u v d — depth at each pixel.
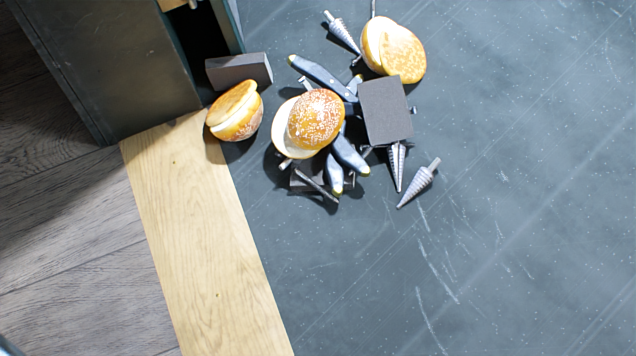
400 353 1.634
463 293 1.661
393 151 1.757
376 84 1.752
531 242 1.680
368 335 1.653
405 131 1.749
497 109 1.790
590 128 1.750
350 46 1.873
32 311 1.752
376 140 1.749
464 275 1.673
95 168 1.852
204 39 1.936
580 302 1.627
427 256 1.696
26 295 1.766
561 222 1.687
